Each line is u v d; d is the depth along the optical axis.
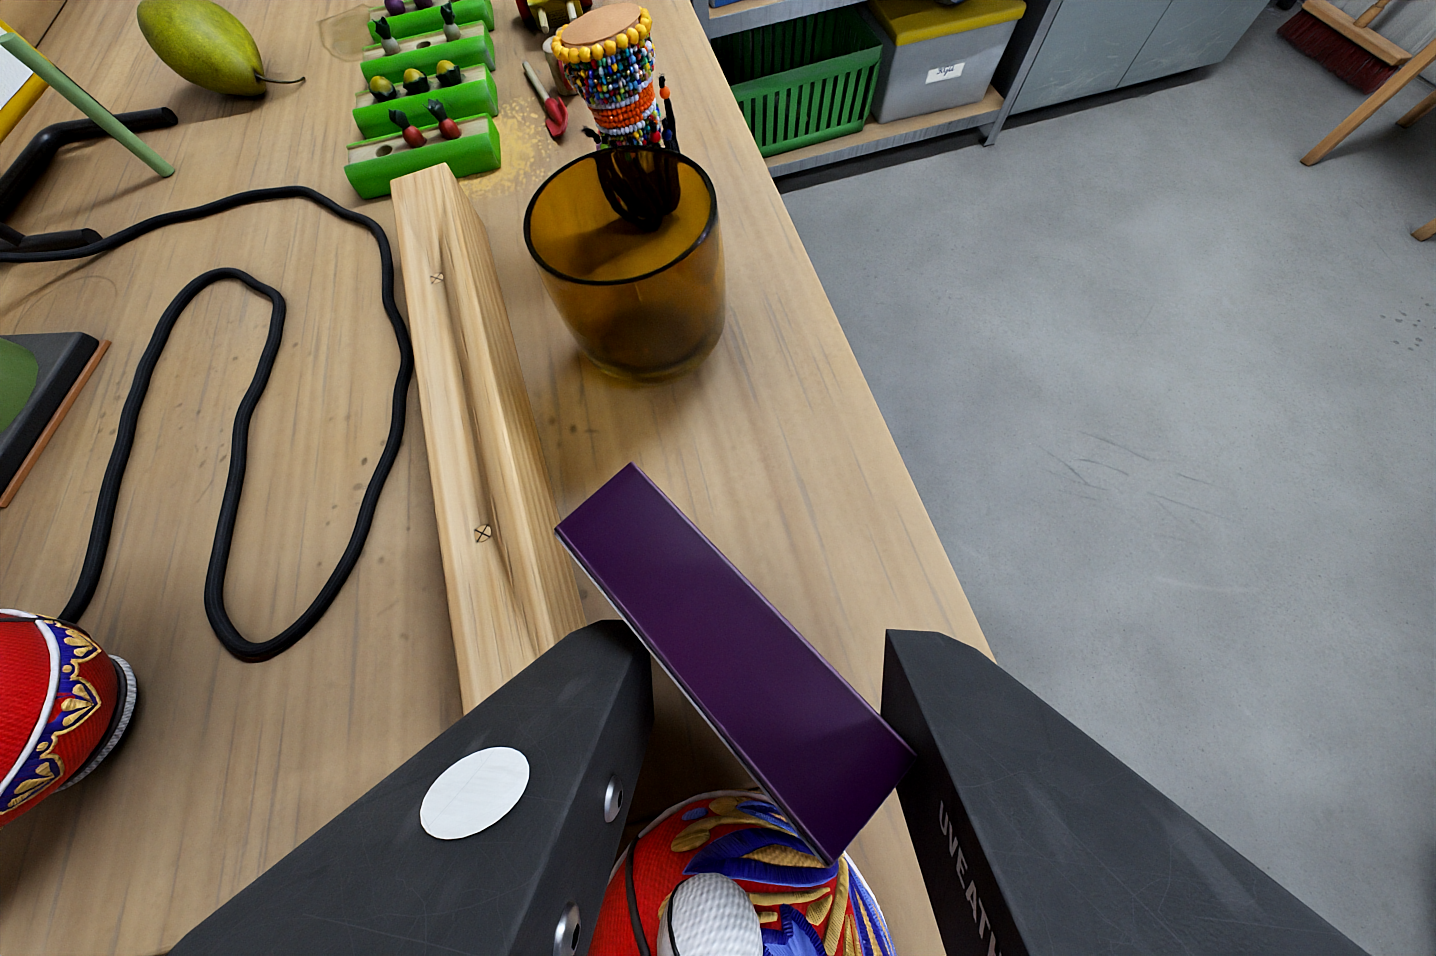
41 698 0.162
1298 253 1.305
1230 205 1.393
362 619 0.211
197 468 0.251
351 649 0.206
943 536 1.082
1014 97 1.447
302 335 0.283
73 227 0.346
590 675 0.082
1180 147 1.503
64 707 0.167
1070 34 1.357
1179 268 1.319
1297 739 0.879
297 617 0.214
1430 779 0.840
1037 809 0.056
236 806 0.185
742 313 0.261
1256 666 0.930
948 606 0.192
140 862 0.181
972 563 1.053
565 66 0.222
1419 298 1.219
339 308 0.289
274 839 0.180
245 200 0.337
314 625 0.212
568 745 0.067
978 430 1.178
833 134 1.464
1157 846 0.052
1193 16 1.399
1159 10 1.358
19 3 0.464
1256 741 0.883
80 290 0.317
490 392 0.201
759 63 1.525
